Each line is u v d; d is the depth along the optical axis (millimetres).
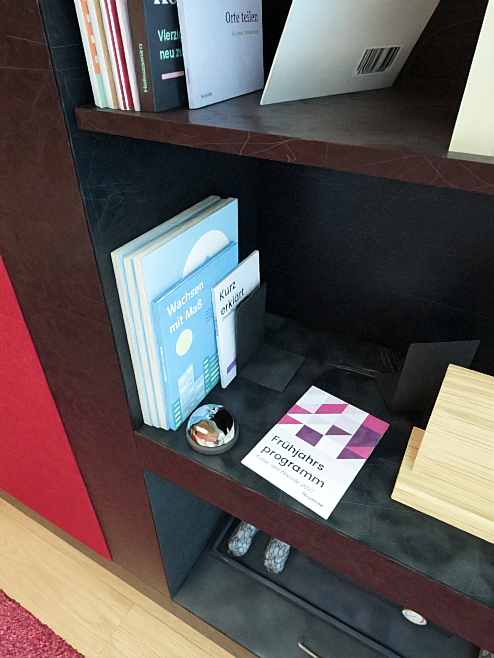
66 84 424
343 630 1027
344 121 388
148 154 552
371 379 817
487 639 542
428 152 308
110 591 1487
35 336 711
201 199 686
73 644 1364
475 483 603
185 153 617
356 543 572
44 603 1457
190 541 1090
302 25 394
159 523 901
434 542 570
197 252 637
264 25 688
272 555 1119
